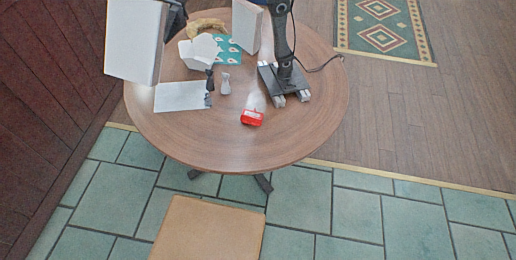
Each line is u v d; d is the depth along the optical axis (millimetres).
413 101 2299
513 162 2017
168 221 1202
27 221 1483
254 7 1245
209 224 1204
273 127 1168
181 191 1778
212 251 1144
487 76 2510
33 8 1303
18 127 1331
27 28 1290
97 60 1811
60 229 1611
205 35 1311
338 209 1759
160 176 1824
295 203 1768
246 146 1111
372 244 1653
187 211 1230
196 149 1092
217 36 1474
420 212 1774
